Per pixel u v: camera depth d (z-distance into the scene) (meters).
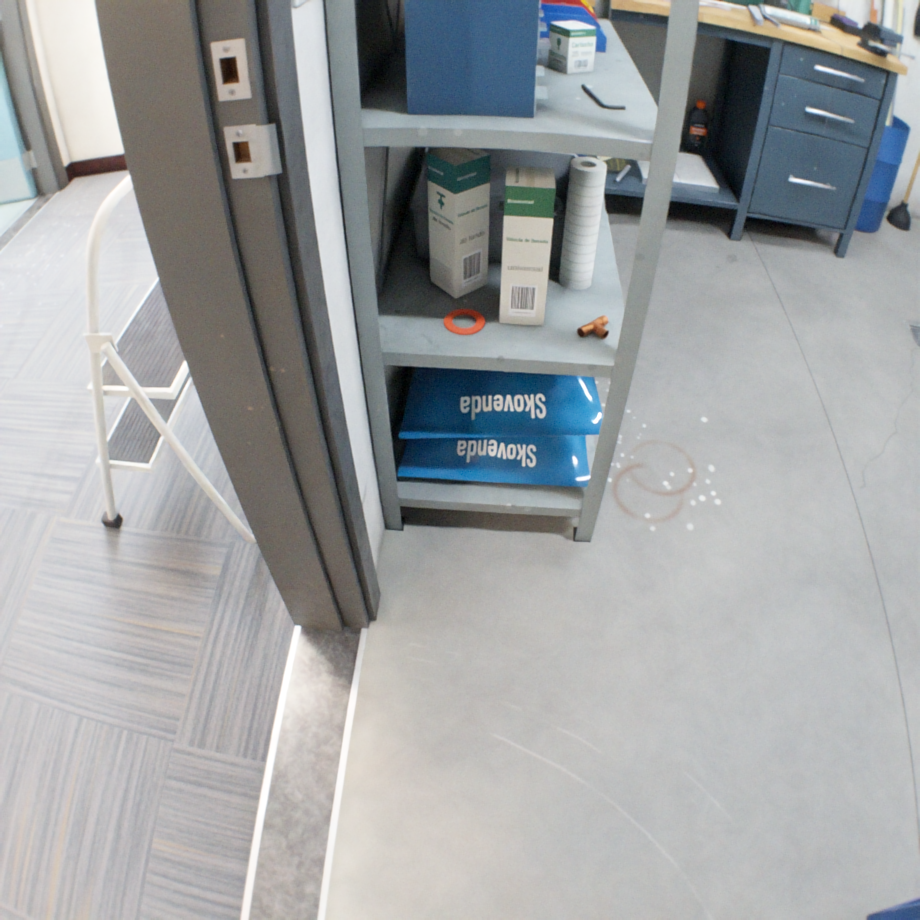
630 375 1.103
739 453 1.651
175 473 1.596
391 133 0.820
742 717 1.179
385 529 1.497
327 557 1.129
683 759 1.129
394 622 1.342
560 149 0.820
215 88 0.536
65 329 2.013
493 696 1.233
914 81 2.177
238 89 0.537
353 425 1.116
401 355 1.114
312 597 1.222
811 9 1.994
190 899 0.913
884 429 1.712
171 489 1.562
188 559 1.428
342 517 1.061
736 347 1.937
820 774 1.074
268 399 0.831
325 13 0.699
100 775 1.062
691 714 1.193
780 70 1.826
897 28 1.945
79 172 2.887
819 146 2.011
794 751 1.116
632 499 1.555
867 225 2.487
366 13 0.894
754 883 0.936
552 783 1.110
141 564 1.412
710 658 1.274
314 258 0.755
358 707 1.213
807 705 1.183
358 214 0.916
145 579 1.386
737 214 2.283
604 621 1.342
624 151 0.812
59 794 1.017
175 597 1.360
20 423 1.712
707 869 0.969
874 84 1.774
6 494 1.531
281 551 1.106
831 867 0.932
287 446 0.916
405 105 0.872
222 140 0.579
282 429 0.890
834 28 1.929
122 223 2.501
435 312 1.183
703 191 2.302
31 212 2.687
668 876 0.968
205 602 1.356
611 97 0.918
